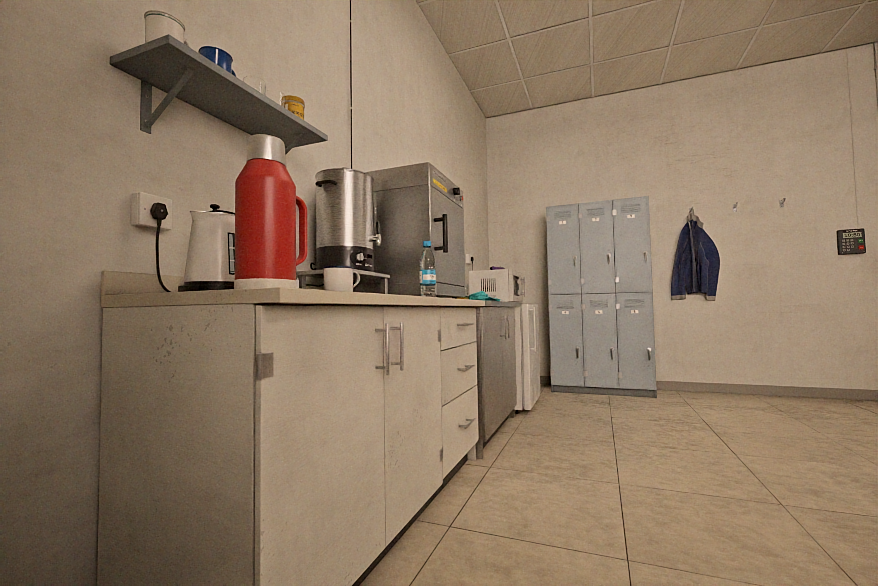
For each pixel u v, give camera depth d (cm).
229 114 129.3
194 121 124.3
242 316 80.9
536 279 437.0
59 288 91.8
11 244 84.5
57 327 91.2
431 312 160.1
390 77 246.7
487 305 218.5
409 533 145.6
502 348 261.1
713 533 142.4
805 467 198.8
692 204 386.1
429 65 307.0
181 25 105.5
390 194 182.3
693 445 233.0
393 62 251.1
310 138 148.1
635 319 361.4
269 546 79.4
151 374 90.1
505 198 452.6
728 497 169.0
